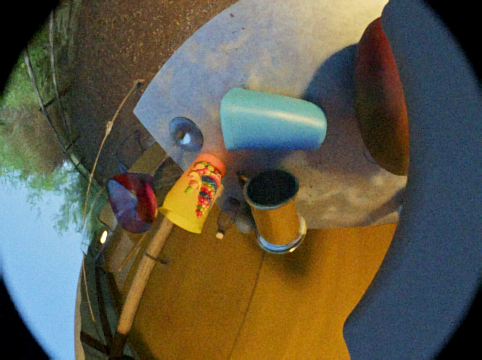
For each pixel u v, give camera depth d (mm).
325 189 229
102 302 714
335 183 210
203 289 670
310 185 234
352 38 58
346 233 521
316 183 226
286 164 217
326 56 86
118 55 614
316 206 274
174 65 133
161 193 2039
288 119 111
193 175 218
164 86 162
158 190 2258
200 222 200
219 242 869
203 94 163
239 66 124
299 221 225
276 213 184
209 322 505
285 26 76
